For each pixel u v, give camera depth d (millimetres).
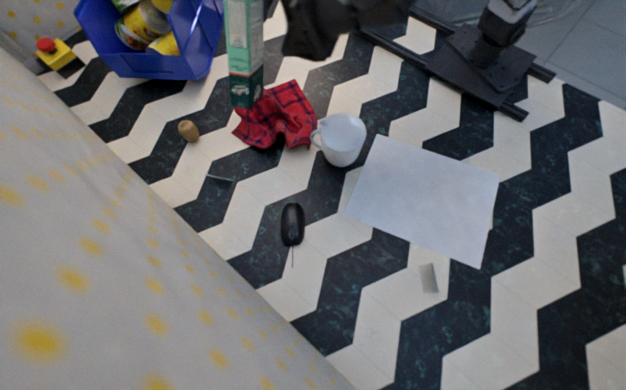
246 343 248
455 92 684
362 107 680
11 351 85
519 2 481
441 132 644
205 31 711
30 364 86
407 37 759
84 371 98
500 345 482
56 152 298
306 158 636
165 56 624
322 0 338
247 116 634
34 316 102
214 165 641
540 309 500
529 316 496
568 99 660
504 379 464
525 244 542
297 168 627
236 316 294
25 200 166
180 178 632
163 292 205
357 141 523
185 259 331
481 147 625
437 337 491
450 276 527
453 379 467
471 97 676
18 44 750
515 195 580
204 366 162
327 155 564
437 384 466
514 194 581
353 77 716
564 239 542
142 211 371
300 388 256
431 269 534
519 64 673
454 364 475
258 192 610
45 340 97
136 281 187
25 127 289
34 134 292
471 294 514
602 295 503
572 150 611
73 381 92
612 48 1607
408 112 669
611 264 522
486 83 655
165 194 619
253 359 228
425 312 507
